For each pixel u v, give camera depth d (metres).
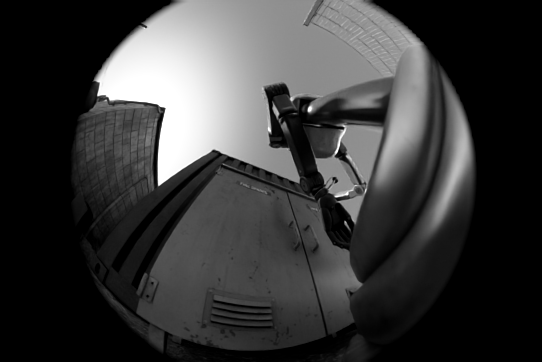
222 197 0.482
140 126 1.364
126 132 1.044
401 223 0.052
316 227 0.581
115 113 0.601
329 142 0.695
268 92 0.434
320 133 0.666
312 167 0.463
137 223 0.476
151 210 0.632
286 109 0.427
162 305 0.086
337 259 0.417
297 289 0.257
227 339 0.088
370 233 0.082
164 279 0.139
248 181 0.706
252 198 0.575
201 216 0.350
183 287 0.151
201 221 0.334
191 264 0.209
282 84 0.433
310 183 0.457
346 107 0.248
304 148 0.451
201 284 0.181
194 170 1.364
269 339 0.111
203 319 0.110
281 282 0.266
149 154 1.981
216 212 0.398
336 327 0.143
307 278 0.301
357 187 0.892
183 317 0.092
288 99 0.438
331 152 0.733
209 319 0.116
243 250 0.317
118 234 0.306
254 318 0.150
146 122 1.490
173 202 0.830
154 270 0.139
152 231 0.527
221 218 0.386
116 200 1.076
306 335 0.127
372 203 0.082
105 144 0.608
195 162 1.536
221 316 0.133
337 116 0.315
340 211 0.417
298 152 0.450
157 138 2.015
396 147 0.057
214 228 0.337
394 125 0.056
